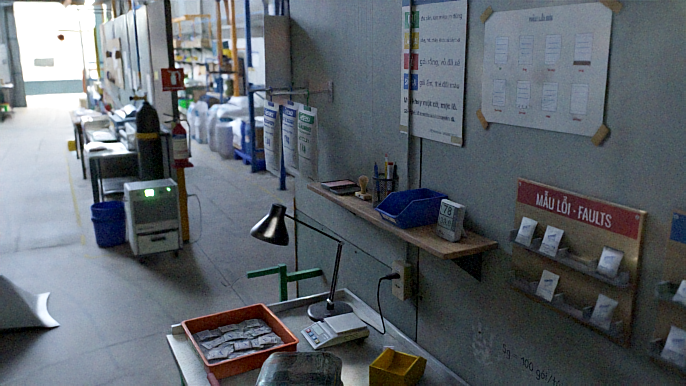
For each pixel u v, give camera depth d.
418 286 1.808
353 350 1.865
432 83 1.602
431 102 1.617
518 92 1.316
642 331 1.100
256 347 1.861
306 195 2.533
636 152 1.066
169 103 5.166
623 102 1.078
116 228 5.288
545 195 1.265
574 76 1.170
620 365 1.155
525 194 1.320
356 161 2.072
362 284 2.148
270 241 1.878
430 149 1.655
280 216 1.915
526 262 1.344
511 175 1.371
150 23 5.563
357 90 2.002
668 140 1.007
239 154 9.096
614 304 1.132
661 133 1.017
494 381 1.520
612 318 1.145
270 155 2.361
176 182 5.321
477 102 1.449
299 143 2.219
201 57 15.247
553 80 1.220
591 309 1.186
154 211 4.801
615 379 1.170
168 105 5.221
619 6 1.058
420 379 1.699
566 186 1.225
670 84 0.991
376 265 2.031
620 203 1.111
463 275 1.587
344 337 1.865
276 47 2.469
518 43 1.298
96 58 10.311
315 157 2.139
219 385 1.539
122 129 6.425
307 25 2.309
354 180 2.104
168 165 5.516
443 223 1.477
